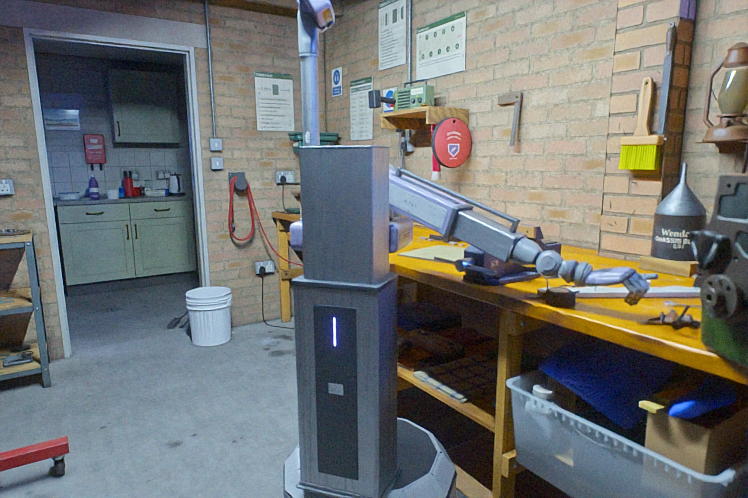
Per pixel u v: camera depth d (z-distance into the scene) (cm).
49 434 236.7
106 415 254.2
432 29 286.1
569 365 143.9
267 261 391.8
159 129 522.8
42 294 316.4
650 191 182.4
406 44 308.2
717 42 169.4
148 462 214.3
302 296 145.7
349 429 148.1
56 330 323.6
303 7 149.4
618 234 194.8
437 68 286.0
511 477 164.0
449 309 301.0
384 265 148.4
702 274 99.6
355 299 140.1
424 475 163.6
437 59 285.2
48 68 487.9
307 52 152.4
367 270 139.6
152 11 325.6
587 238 218.2
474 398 191.8
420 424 244.0
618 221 193.8
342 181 137.4
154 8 326.1
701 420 110.5
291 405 263.6
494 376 209.2
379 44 330.6
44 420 249.6
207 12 341.6
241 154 371.3
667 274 168.4
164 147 555.5
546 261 127.8
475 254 155.6
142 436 234.6
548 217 234.0
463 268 152.5
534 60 231.4
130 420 249.2
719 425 109.1
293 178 392.3
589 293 139.3
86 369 310.9
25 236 276.9
